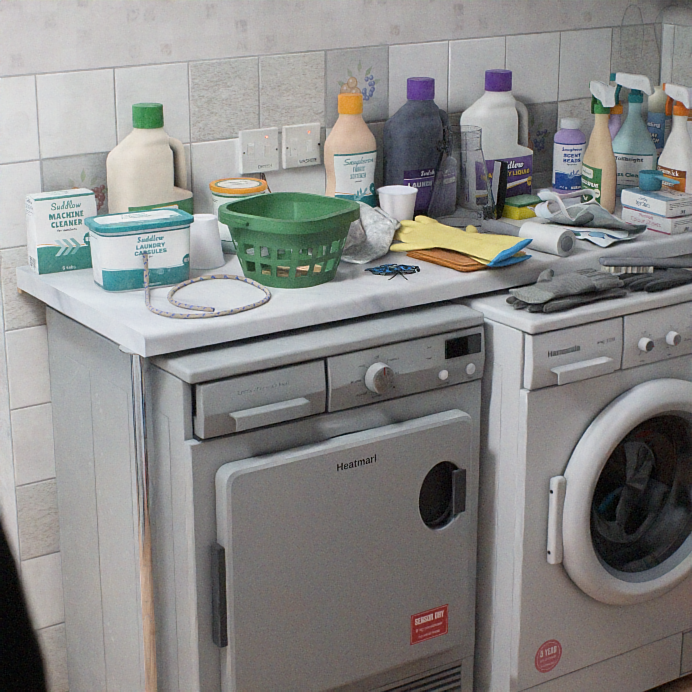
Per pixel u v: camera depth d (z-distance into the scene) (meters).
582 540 2.900
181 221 2.756
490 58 3.419
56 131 2.899
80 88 2.904
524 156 3.384
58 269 2.879
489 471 2.924
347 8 3.192
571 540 2.896
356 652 2.801
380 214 3.023
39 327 2.978
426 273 2.873
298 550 2.670
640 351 2.917
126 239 2.720
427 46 3.318
